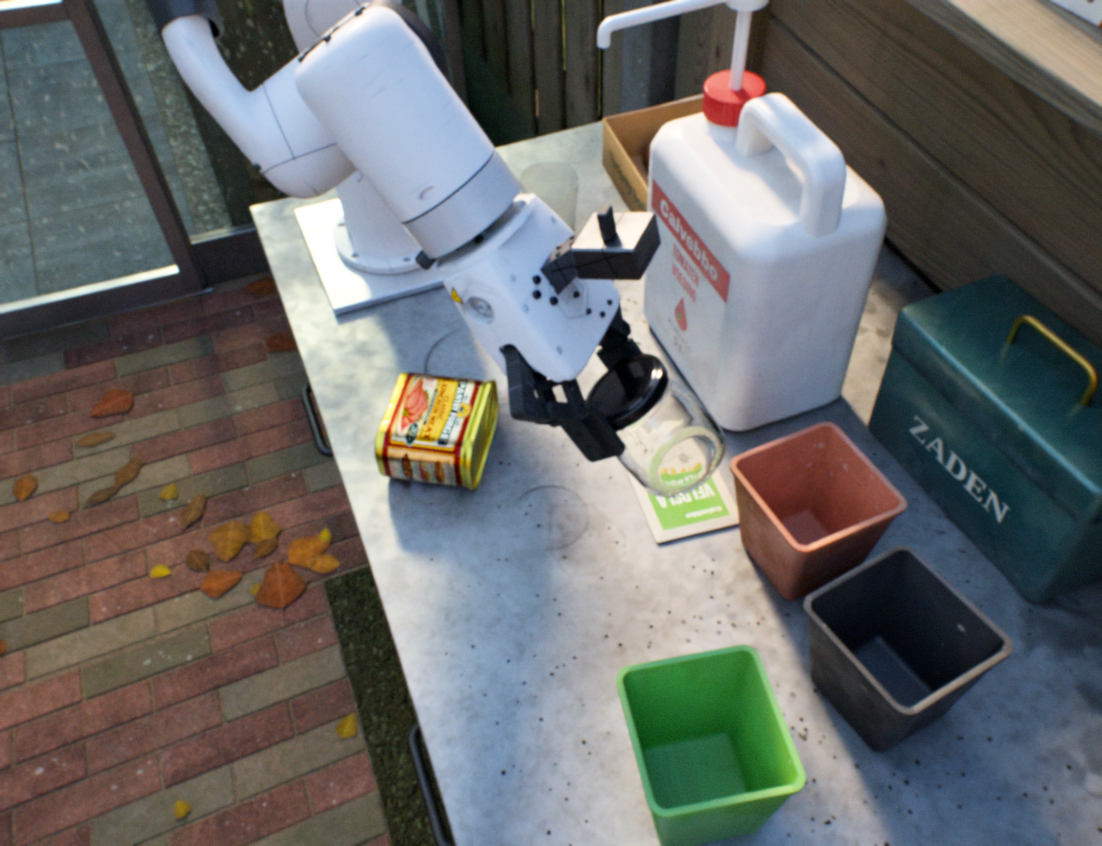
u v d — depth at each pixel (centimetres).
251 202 241.8
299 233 113.3
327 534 195.9
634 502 87.1
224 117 65.3
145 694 176.1
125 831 161.7
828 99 111.3
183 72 65.4
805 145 75.0
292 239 112.6
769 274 77.6
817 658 72.1
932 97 96.1
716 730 72.8
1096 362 77.0
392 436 85.7
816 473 82.9
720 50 122.4
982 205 94.3
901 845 68.4
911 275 105.1
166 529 198.6
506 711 74.9
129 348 232.3
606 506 86.9
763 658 77.1
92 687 177.6
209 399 221.4
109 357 230.6
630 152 120.1
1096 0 66.8
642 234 61.1
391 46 58.7
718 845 68.5
